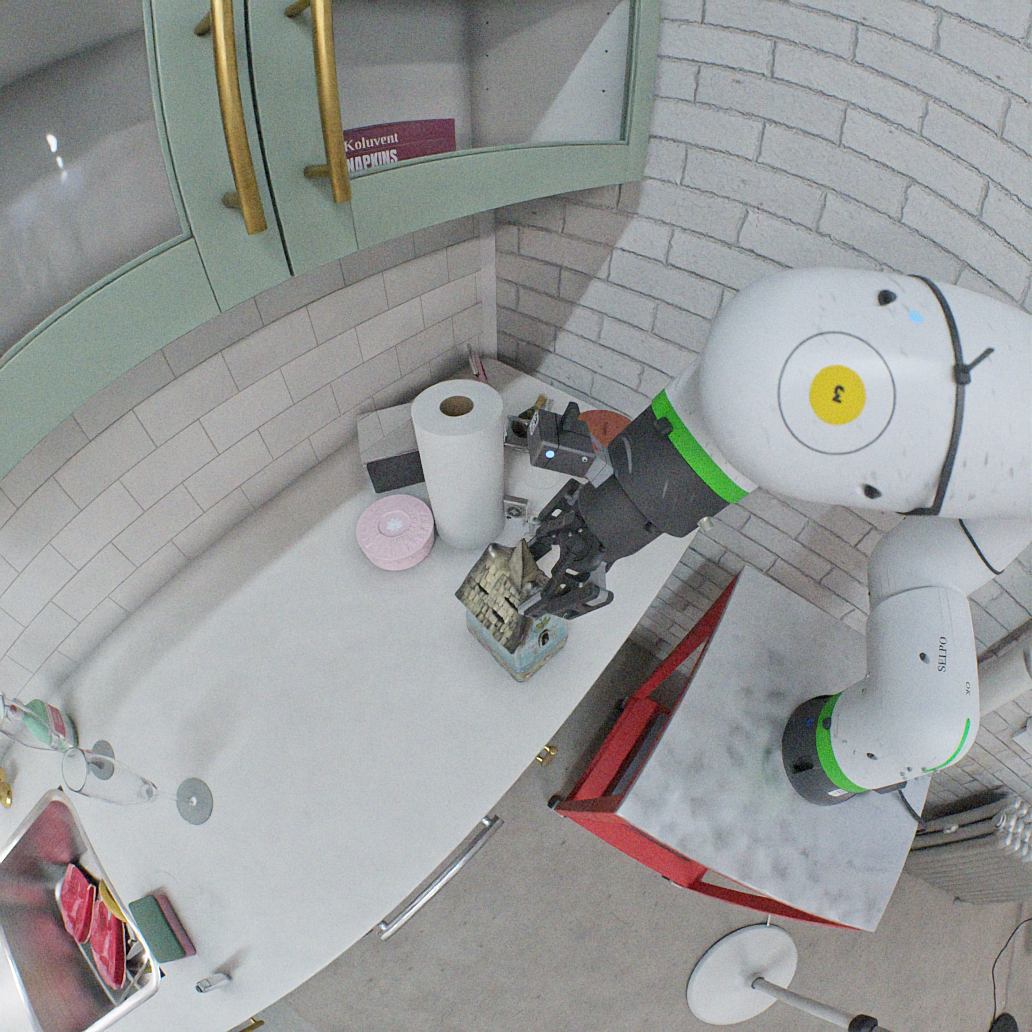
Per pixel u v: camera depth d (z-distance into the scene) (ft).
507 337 3.241
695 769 1.458
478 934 2.901
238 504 2.165
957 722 0.745
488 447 1.665
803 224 1.458
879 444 0.385
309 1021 1.946
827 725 1.248
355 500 2.333
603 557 1.155
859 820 1.211
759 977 2.136
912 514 0.434
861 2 0.470
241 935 0.947
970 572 0.963
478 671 1.757
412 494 2.363
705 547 3.205
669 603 3.970
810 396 0.404
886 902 0.907
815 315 0.390
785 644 1.776
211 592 1.935
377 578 2.029
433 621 1.898
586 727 4.267
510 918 3.019
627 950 2.747
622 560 2.109
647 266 2.146
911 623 1.046
